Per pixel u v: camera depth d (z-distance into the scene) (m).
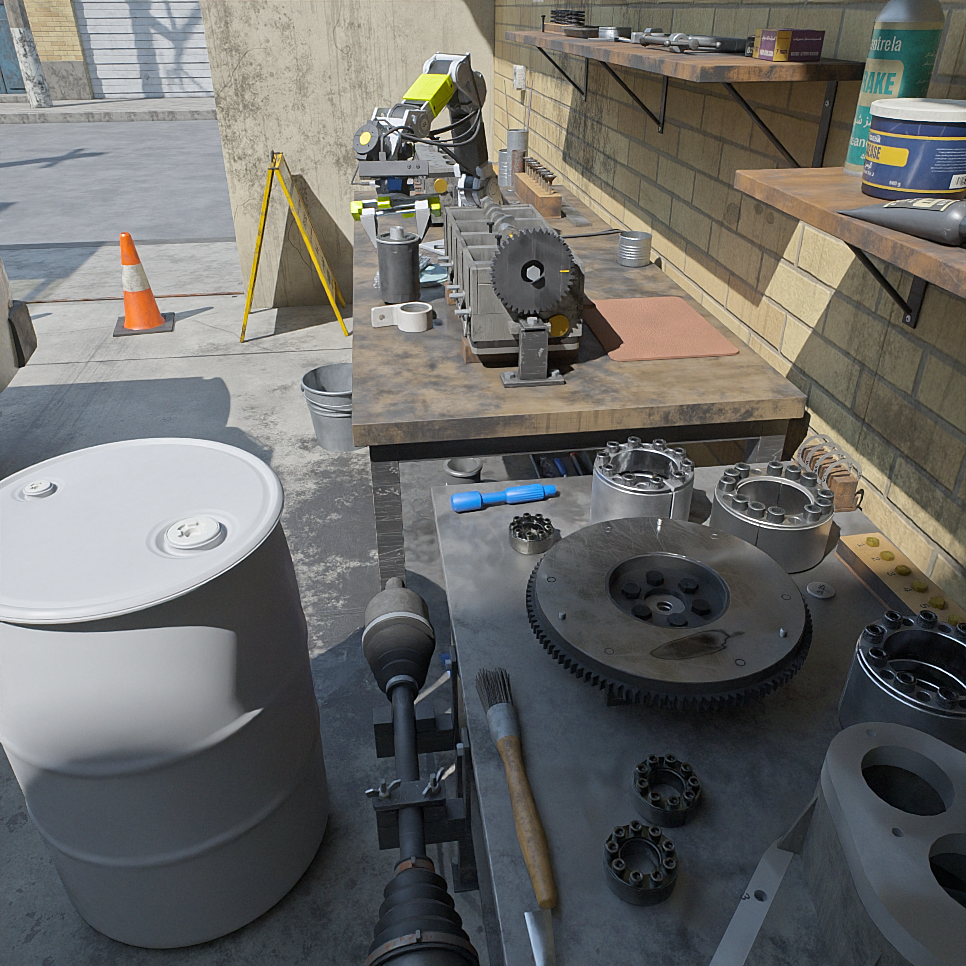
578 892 0.598
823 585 0.906
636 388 1.186
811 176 0.890
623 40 1.552
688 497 0.960
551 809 0.660
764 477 0.991
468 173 1.759
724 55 1.156
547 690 0.774
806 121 1.161
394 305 1.409
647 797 0.645
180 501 1.205
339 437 2.842
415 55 3.763
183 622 1.062
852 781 0.505
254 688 1.181
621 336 1.359
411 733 0.827
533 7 2.896
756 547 0.850
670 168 1.694
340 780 1.658
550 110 2.745
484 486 1.103
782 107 1.224
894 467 1.015
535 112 2.987
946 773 0.510
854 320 1.078
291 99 3.786
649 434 1.180
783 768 0.694
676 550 0.846
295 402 3.239
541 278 1.154
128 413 3.158
